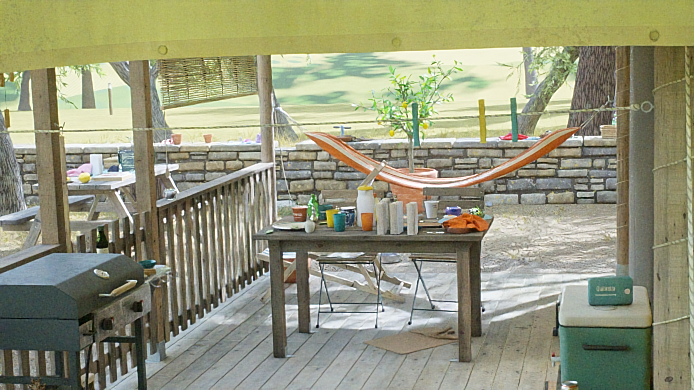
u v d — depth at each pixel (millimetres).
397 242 6634
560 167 12798
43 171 5562
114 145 14006
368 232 6694
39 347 4318
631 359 4289
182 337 7440
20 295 4315
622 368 4301
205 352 7051
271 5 2265
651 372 4760
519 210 12456
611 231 10904
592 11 2135
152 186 6770
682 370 2483
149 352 6871
